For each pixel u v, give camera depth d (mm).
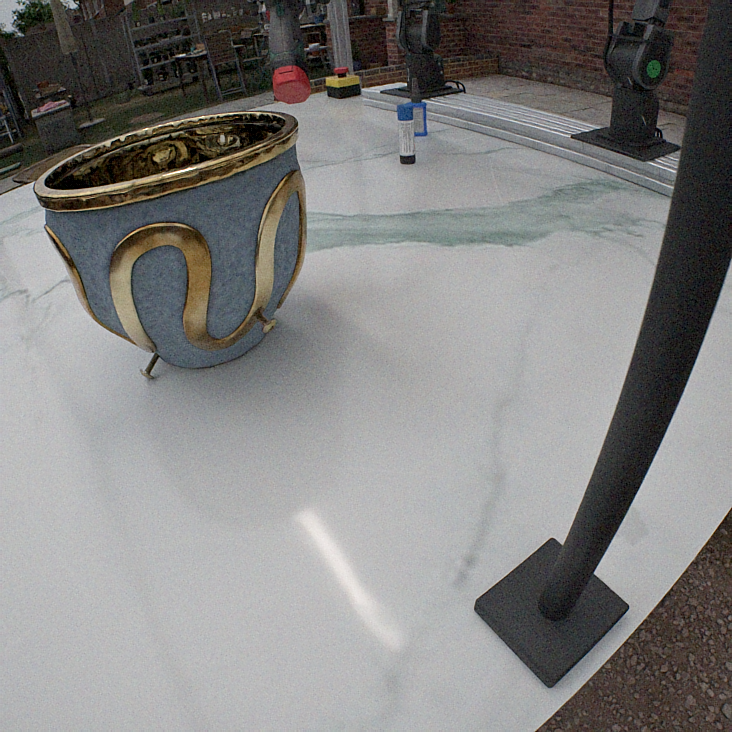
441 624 240
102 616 251
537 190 659
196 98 7137
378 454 333
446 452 329
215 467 335
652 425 130
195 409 381
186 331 344
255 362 419
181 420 373
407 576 264
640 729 829
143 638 241
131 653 234
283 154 332
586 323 421
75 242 302
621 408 137
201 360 405
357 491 312
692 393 344
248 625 247
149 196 275
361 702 212
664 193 637
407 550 277
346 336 436
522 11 5482
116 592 263
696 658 913
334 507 304
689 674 890
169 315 333
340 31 1253
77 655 231
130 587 266
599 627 215
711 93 78
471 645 229
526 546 270
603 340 402
